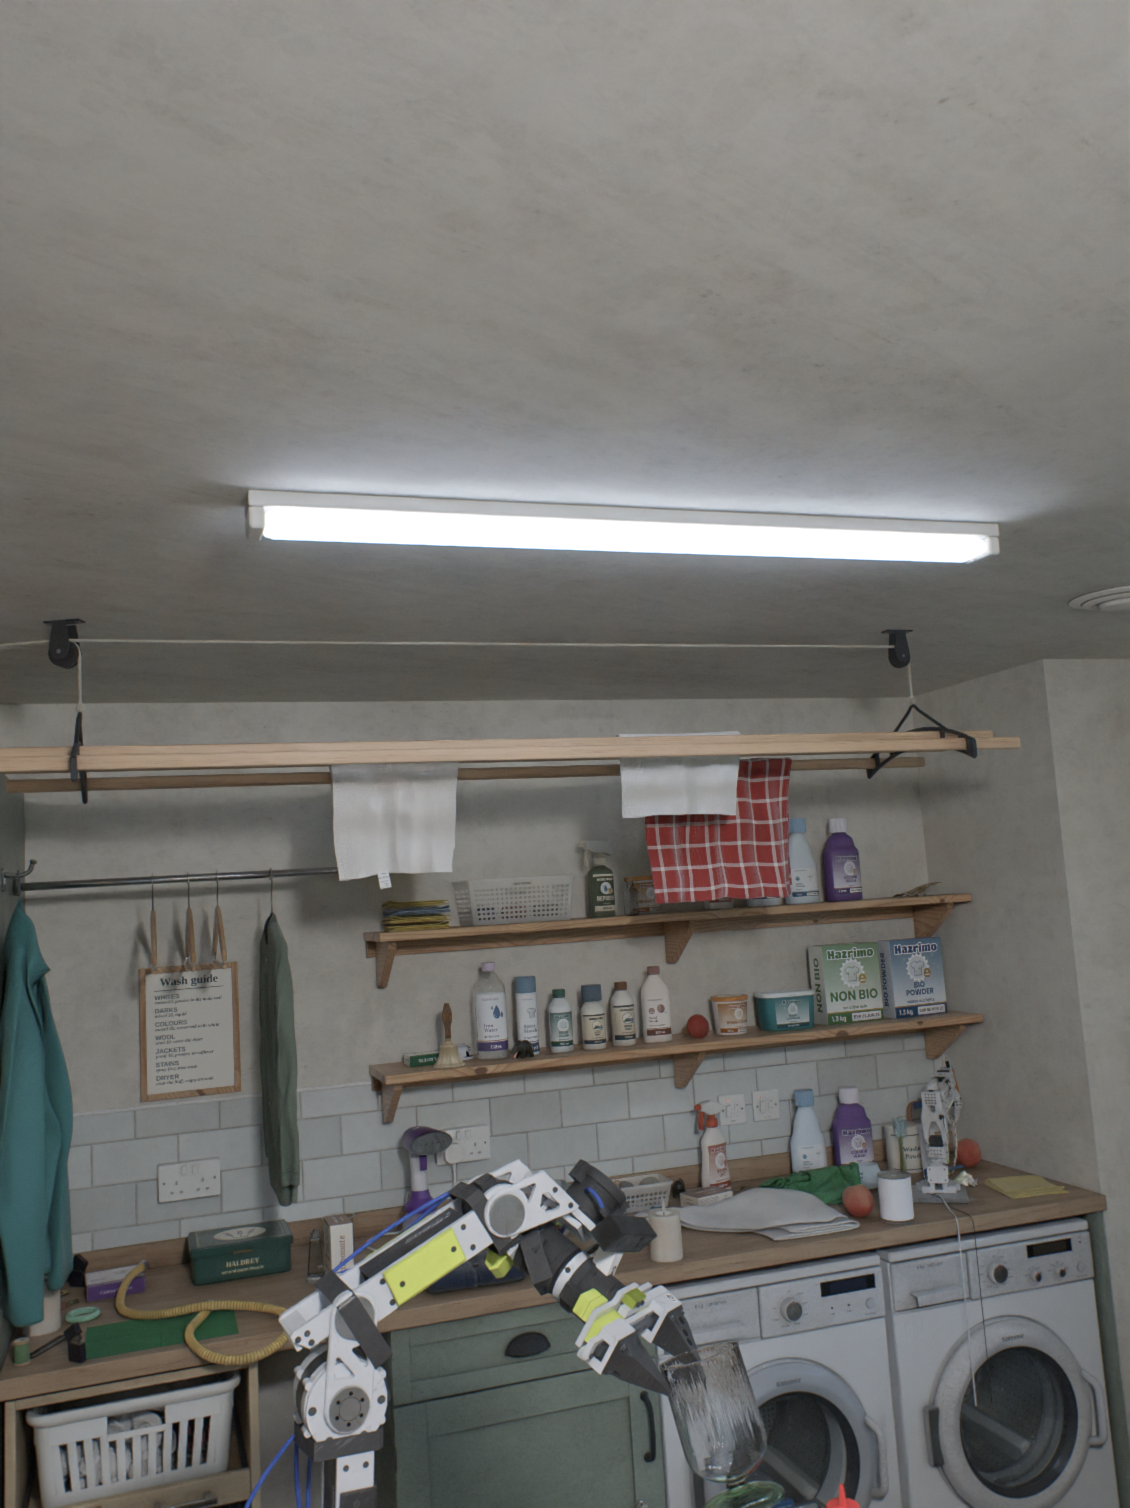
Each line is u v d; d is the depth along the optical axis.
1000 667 3.503
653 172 0.987
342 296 1.155
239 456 1.540
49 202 0.981
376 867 2.507
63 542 1.844
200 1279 2.895
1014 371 1.426
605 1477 2.746
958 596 2.567
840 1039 3.732
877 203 1.053
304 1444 1.252
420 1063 3.216
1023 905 3.500
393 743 2.379
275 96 0.870
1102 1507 3.153
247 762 2.202
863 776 3.894
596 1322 1.276
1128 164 1.021
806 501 1.861
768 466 1.694
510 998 3.448
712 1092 3.603
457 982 3.406
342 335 1.233
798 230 1.088
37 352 1.233
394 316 1.199
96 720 3.196
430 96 0.879
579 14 0.807
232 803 3.277
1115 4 0.833
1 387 1.307
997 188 1.043
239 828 3.274
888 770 3.926
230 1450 2.717
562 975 3.504
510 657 2.922
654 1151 3.526
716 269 1.147
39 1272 2.424
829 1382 2.918
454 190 0.995
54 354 1.239
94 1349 2.512
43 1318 2.430
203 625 2.417
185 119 0.889
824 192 1.031
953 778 3.786
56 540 1.833
